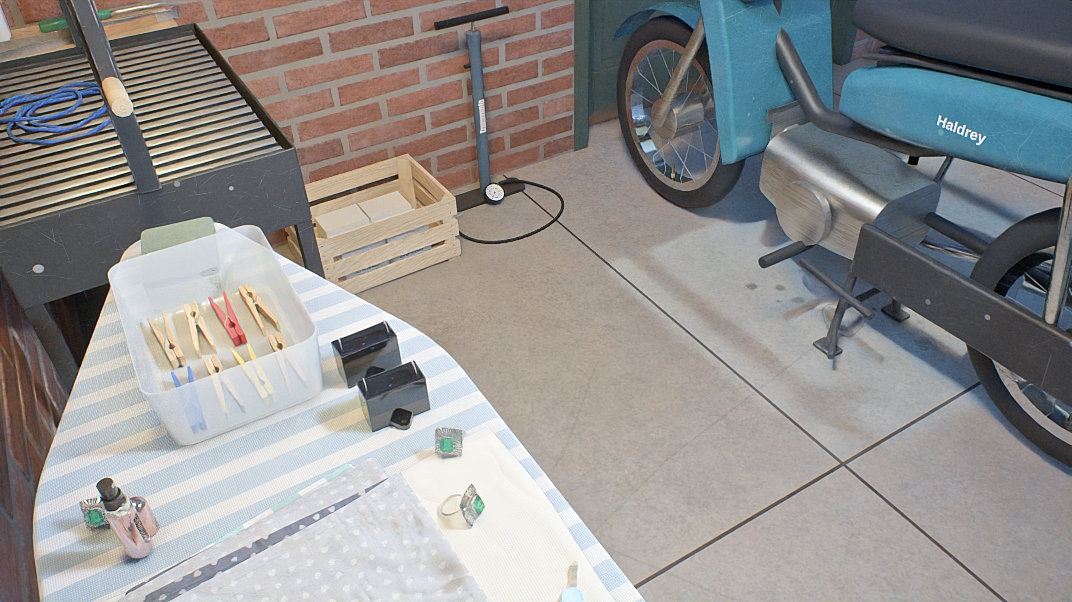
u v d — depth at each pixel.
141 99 1.434
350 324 0.748
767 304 2.108
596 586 0.528
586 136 2.772
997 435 1.740
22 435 1.099
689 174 2.640
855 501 1.617
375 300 2.169
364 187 2.427
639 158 2.544
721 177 2.228
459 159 2.553
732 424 1.787
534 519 0.570
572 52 2.562
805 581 1.483
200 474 0.614
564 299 2.149
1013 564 1.498
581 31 2.534
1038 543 1.531
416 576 0.522
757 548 1.540
